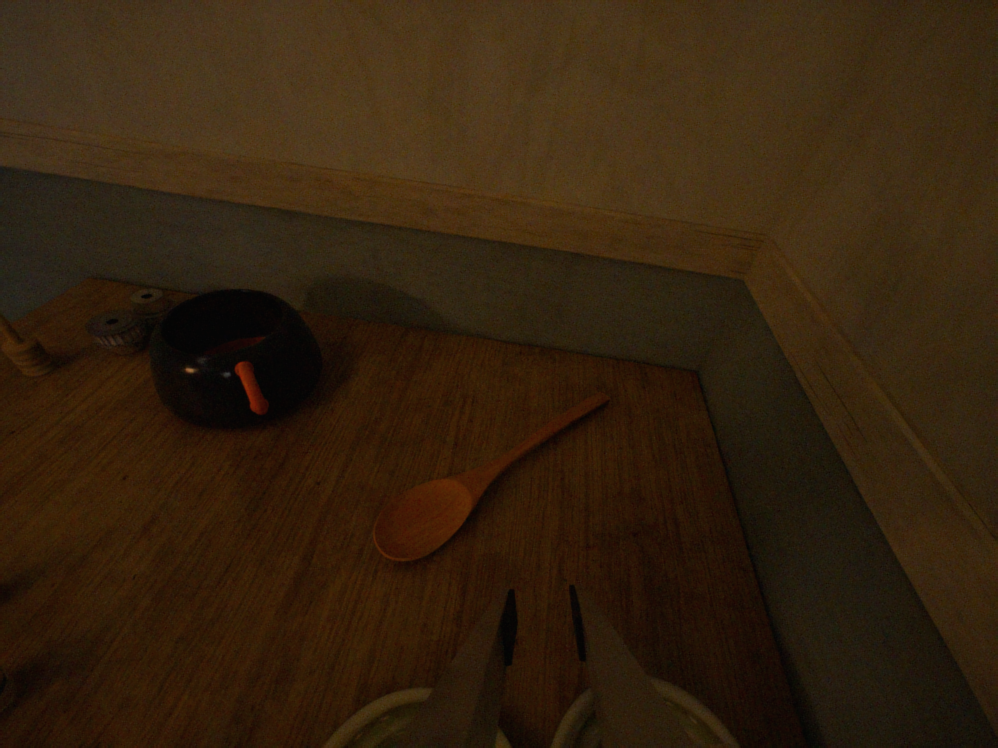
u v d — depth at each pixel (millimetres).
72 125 344
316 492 293
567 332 423
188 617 232
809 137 291
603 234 348
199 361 284
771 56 266
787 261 305
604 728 85
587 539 289
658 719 75
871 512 208
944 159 200
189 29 292
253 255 405
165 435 313
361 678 221
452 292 408
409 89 300
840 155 271
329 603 245
